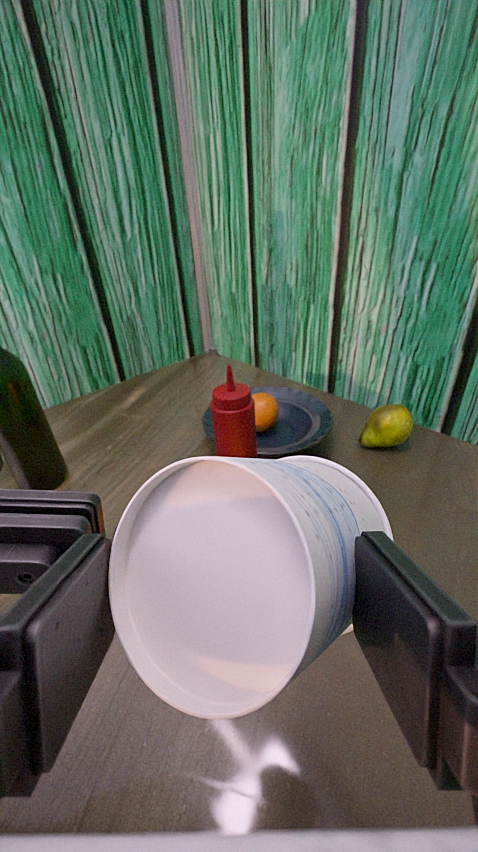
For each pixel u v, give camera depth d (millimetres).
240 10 579
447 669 57
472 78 404
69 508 119
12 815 239
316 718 275
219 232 823
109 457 604
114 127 683
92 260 742
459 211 463
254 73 604
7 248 637
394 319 588
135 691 299
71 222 691
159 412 733
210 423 596
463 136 430
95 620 83
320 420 588
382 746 258
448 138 442
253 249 764
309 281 686
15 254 649
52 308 723
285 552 78
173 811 236
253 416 412
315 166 587
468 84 409
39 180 634
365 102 496
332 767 250
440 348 550
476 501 461
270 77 585
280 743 263
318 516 84
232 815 233
